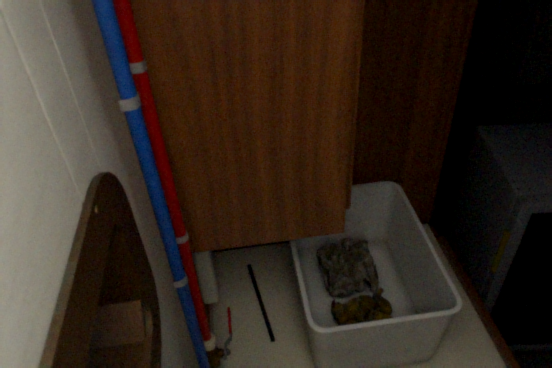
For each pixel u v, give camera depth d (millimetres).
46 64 317
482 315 1077
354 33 544
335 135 631
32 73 293
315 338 900
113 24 374
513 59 2938
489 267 1707
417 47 1001
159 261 622
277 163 647
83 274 318
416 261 1077
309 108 599
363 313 1082
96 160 402
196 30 517
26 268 253
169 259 549
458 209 2005
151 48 522
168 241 529
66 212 320
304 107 597
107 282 472
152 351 489
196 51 532
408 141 1157
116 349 486
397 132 1136
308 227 734
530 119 3095
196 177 643
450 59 1030
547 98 3006
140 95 495
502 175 1574
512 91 2990
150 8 495
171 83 552
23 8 291
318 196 696
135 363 473
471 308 1113
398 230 1175
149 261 561
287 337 1077
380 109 1087
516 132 1739
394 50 998
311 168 661
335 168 667
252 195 677
